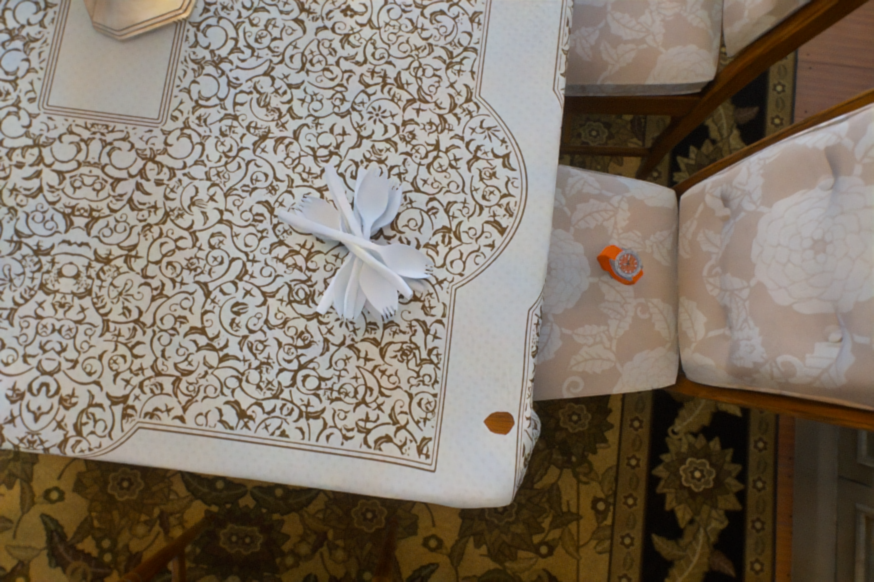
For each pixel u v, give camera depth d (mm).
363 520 1157
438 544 1151
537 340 464
